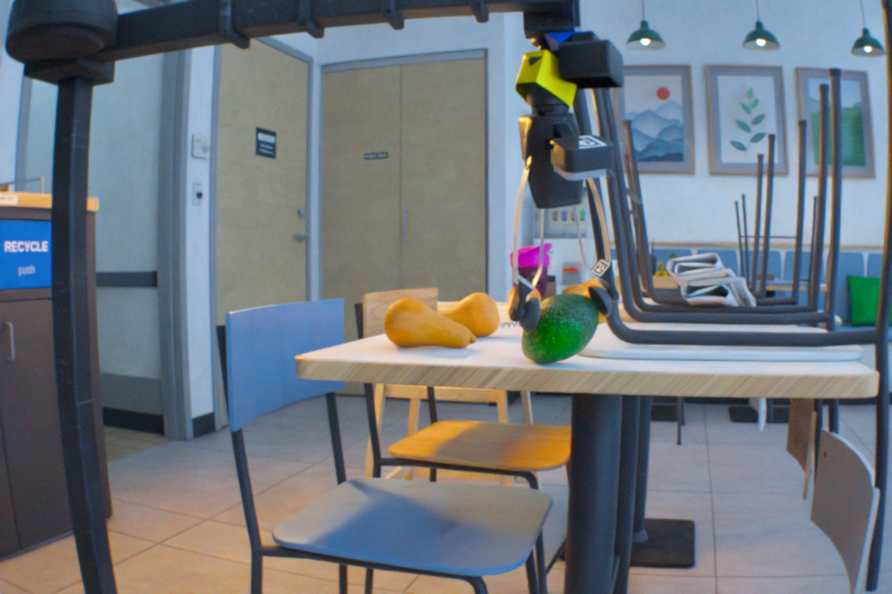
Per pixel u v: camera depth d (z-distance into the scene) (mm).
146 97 3508
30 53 697
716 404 4357
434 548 1045
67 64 753
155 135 3498
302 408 4360
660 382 785
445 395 2173
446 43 4404
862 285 4267
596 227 901
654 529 2268
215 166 3667
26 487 1931
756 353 845
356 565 1046
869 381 717
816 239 1284
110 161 3601
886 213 791
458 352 967
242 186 3928
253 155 4017
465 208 4468
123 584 1801
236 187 3873
